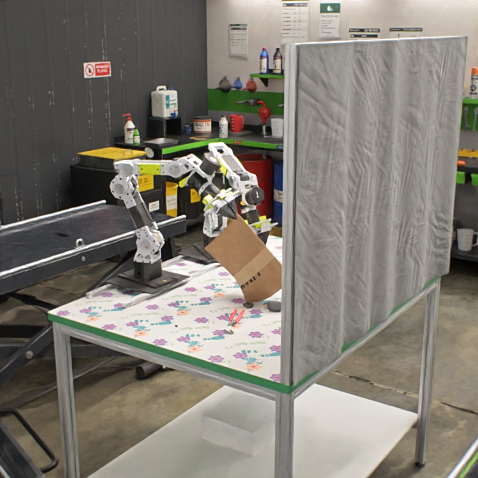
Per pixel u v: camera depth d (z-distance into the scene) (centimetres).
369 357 436.0
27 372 418.1
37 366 425.3
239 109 736.1
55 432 356.7
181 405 381.7
